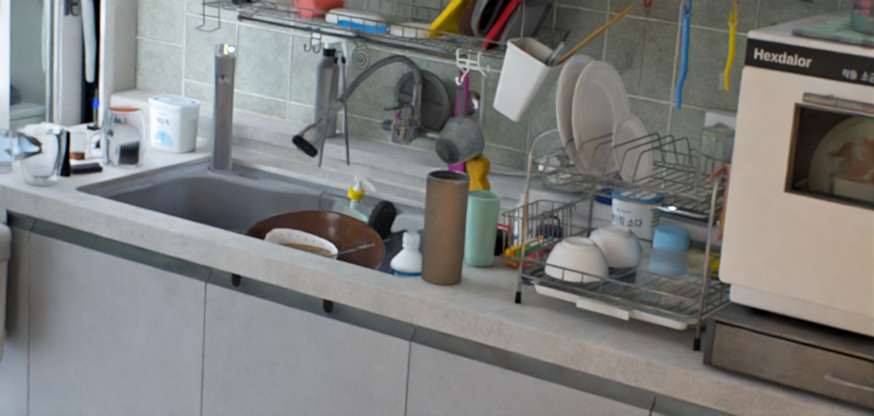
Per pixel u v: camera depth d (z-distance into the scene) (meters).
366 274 3.140
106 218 3.418
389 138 3.890
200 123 4.050
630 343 2.872
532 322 2.942
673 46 3.463
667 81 3.484
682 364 2.789
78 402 3.587
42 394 3.643
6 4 3.886
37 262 3.579
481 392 3.017
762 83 2.639
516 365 2.978
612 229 3.131
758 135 2.658
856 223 2.596
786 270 2.672
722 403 2.738
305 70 3.987
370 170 3.816
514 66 3.338
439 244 3.087
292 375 3.250
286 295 3.240
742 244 2.706
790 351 2.685
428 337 3.074
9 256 3.558
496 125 3.727
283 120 4.044
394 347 3.105
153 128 3.947
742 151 2.677
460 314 2.987
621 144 2.948
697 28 3.429
